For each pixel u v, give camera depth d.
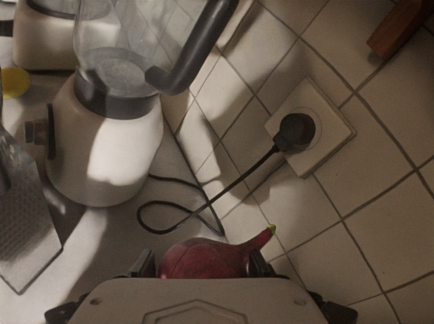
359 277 0.248
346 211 0.257
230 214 0.408
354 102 0.236
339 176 0.260
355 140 0.241
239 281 0.107
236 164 0.384
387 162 0.217
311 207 0.292
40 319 0.218
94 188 0.296
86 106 0.242
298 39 0.273
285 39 0.287
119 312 0.081
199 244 0.176
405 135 0.200
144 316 0.080
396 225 0.214
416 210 0.197
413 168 0.197
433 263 0.183
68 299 0.250
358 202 0.246
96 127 0.246
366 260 0.241
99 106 0.239
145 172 0.341
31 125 0.250
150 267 0.161
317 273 0.292
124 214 0.357
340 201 0.262
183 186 0.444
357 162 0.242
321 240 0.285
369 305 0.238
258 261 0.155
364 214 0.241
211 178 0.434
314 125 0.260
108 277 0.291
